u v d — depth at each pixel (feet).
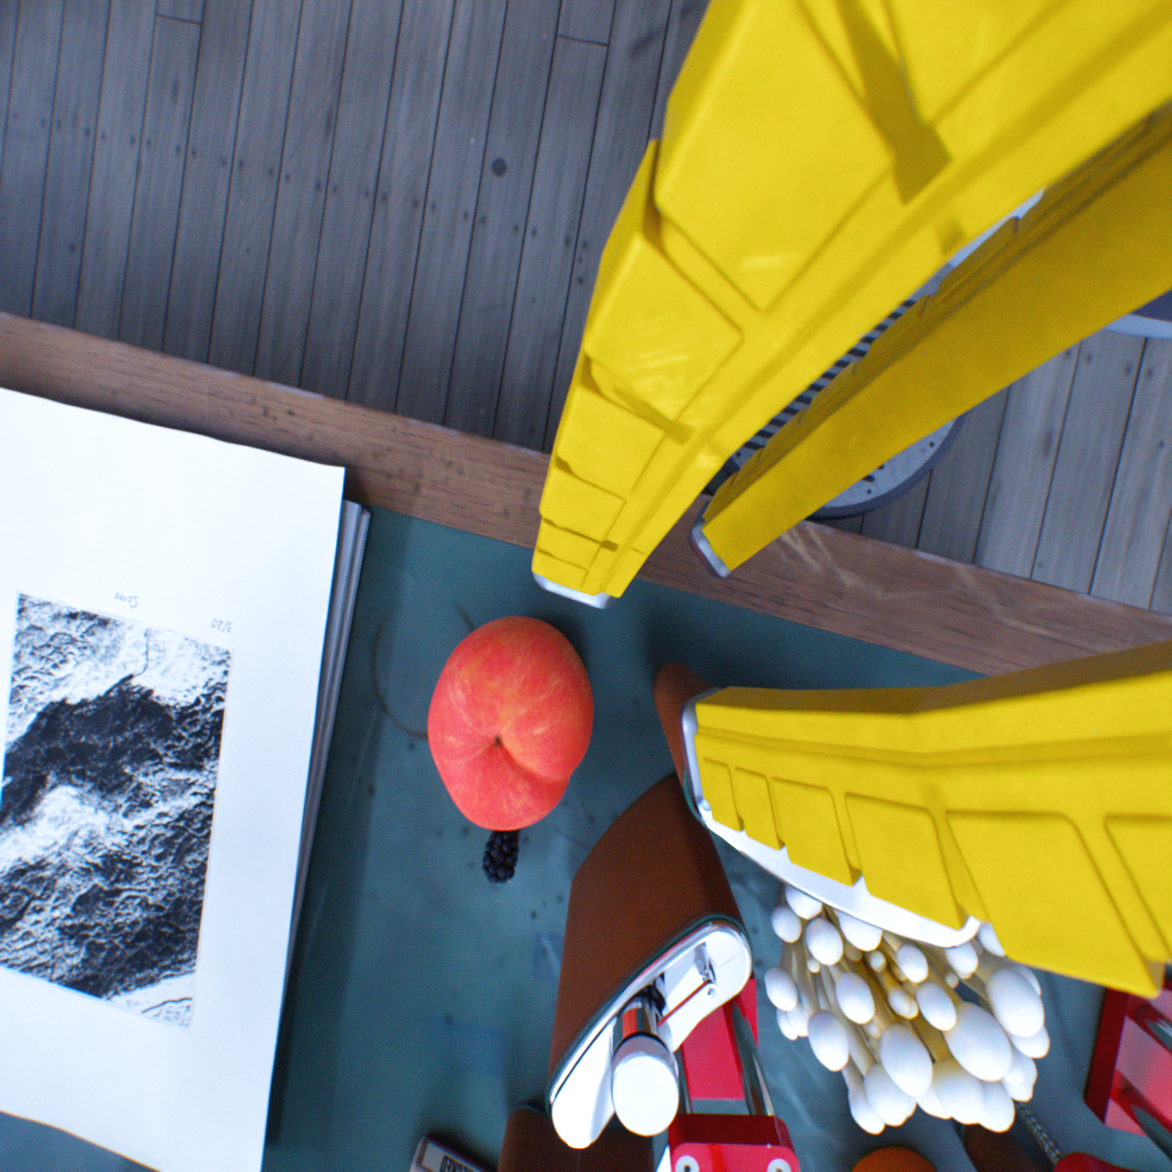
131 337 3.427
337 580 0.734
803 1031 0.549
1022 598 0.704
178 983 0.778
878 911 0.367
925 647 0.718
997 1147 0.680
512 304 3.198
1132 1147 0.717
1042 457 2.966
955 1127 0.737
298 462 0.720
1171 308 0.973
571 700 0.551
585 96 3.110
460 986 0.795
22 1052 0.806
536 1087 0.790
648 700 0.752
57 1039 0.800
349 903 0.806
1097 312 0.174
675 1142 0.536
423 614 0.777
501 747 0.536
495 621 0.624
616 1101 0.390
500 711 0.524
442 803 0.786
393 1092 0.812
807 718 0.216
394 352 3.275
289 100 3.280
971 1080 0.471
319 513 0.712
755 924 0.751
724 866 0.752
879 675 0.722
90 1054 0.796
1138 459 2.920
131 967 0.784
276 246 3.317
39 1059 0.804
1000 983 0.464
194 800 0.765
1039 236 0.183
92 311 3.448
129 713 0.768
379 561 0.780
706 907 0.452
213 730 0.757
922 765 0.169
